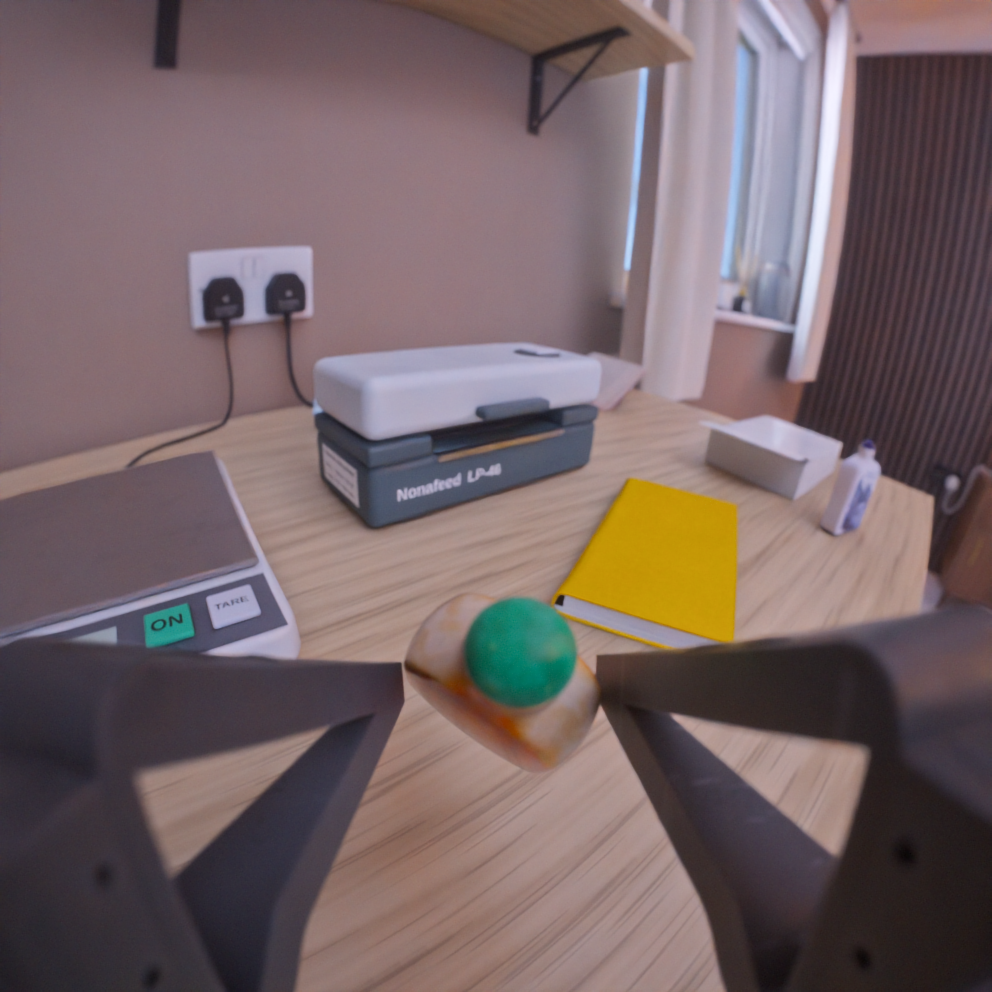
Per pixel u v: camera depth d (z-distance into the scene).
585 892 0.112
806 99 1.193
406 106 0.476
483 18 0.435
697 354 0.919
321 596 0.233
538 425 0.368
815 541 0.318
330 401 0.294
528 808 0.139
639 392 0.730
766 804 0.054
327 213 0.485
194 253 0.404
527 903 0.109
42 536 0.197
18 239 0.282
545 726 0.078
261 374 0.519
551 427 0.366
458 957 0.093
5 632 0.134
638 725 0.075
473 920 0.103
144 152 0.327
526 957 0.094
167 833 0.110
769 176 1.440
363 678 0.077
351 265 0.534
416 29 0.427
